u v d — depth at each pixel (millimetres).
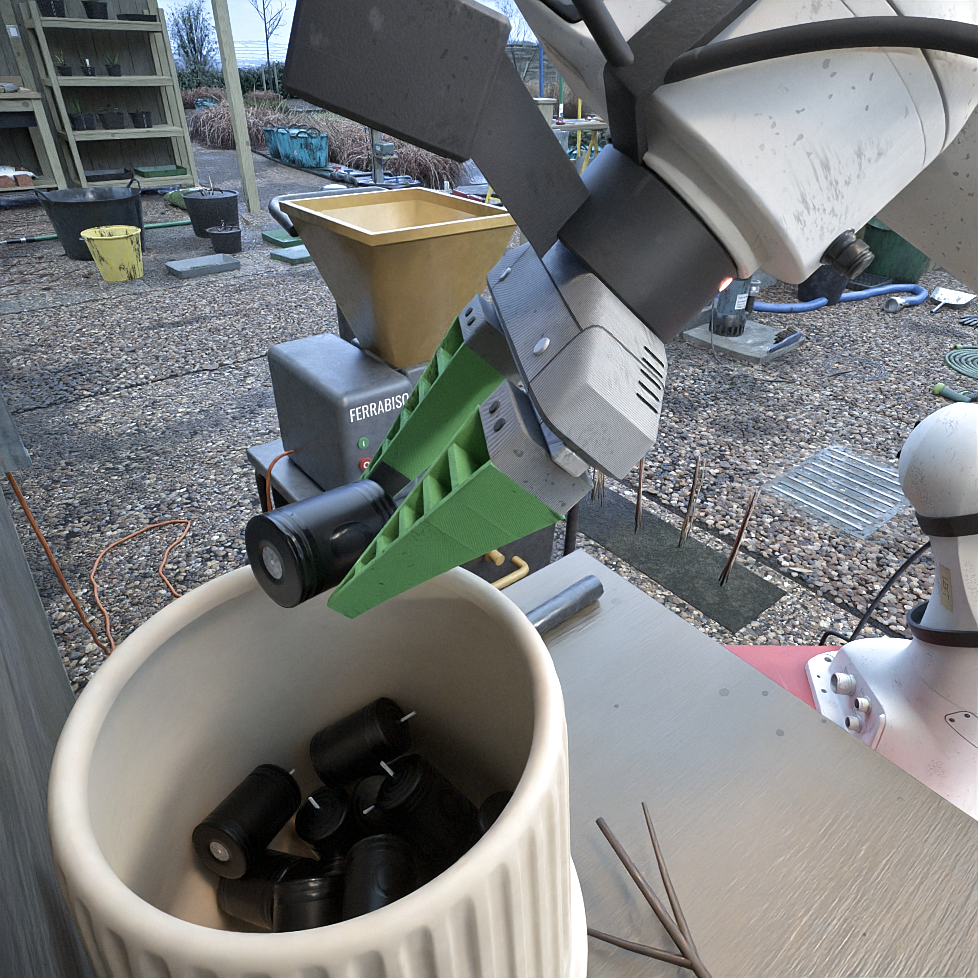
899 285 4037
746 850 442
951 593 577
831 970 384
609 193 188
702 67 156
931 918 409
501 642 315
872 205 179
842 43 147
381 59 151
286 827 415
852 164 165
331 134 9397
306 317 3461
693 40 156
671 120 167
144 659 278
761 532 1949
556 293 199
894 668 670
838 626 1637
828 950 393
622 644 596
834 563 1840
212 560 1802
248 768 390
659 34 159
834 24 145
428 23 148
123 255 3858
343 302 1175
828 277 3695
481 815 330
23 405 2544
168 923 186
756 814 463
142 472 2170
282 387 1235
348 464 1128
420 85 154
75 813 214
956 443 545
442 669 372
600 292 180
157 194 6329
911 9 148
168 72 6272
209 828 346
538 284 216
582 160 6421
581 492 181
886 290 3992
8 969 299
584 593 621
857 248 181
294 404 1216
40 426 2420
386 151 6565
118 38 5953
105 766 265
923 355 3177
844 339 3342
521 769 362
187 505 2018
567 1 188
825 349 3218
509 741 362
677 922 385
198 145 9672
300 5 144
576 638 601
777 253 190
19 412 2502
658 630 611
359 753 377
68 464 2203
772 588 1747
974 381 2925
